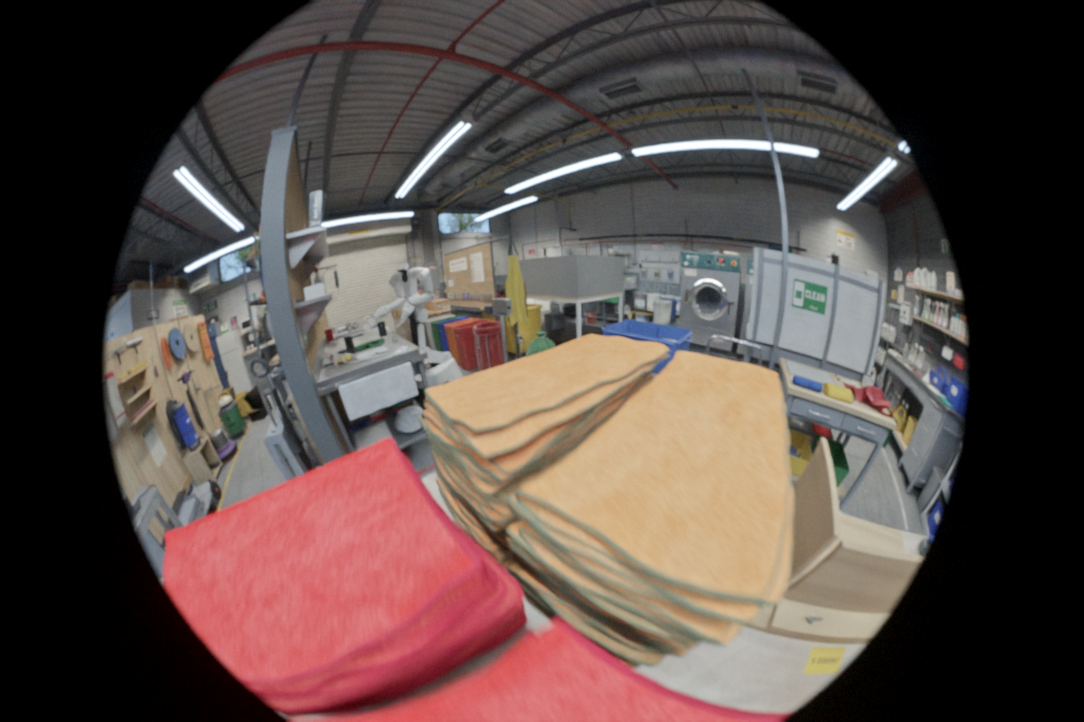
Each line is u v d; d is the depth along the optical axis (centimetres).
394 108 144.8
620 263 370.9
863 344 68.1
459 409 28.5
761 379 26.9
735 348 319.6
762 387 24.4
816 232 193.5
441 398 31.7
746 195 269.1
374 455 21.5
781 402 20.5
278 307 78.4
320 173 214.4
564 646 5.8
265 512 11.5
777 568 5.9
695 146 173.8
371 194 381.7
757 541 8.3
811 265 90.3
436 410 33.9
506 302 229.1
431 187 383.4
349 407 119.4
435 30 49.5
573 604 16.7
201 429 108.1
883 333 117.5
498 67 91.3
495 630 12.8
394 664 5.3
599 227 520.5
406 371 142.0
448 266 410.1
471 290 376.3
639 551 10.8
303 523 12.3
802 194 183.1
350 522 14.0
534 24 58.8
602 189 474.2
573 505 15.1
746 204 277.5
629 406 26.8
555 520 15.2
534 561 18.0
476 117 172.5
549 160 371.5
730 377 29.3
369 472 19.5
